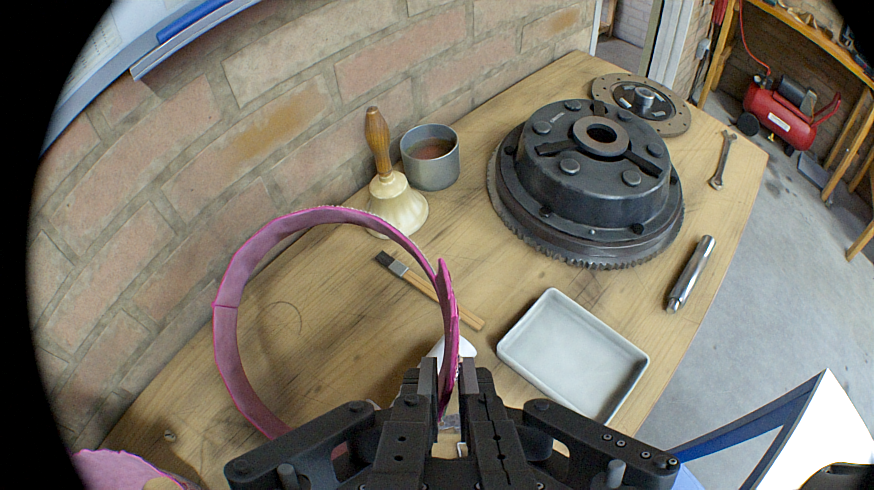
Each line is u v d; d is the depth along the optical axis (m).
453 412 0.373
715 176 0.531
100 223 0.251
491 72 0.608
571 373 0.387
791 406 0.443
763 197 1.664
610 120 0.465
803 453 0.333
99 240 0.258
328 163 0.471
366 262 0.467
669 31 1.361
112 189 0.249
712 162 0.555
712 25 1.679
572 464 0.113
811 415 0.358
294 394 0.381
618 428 0.356
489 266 0.460
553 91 0.646
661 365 0.388
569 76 0.675
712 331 1.304
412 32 0.438
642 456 0.099
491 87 0.631
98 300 0.279
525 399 0.378
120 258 0.288
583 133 0.450
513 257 0.465
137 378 0.365
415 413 0.127
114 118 0.216
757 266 1.446
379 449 0.098
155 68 0.226
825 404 0.362
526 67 0.669
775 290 1.378
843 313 1.285
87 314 0.269
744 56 1.890
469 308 0.433
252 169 0.385
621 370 0.386
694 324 0.411
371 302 0.439
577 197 0.424
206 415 0.362
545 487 0.092
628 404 0.369
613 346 0.400
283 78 0.348
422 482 0.092
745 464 1.021
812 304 1.327
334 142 0.458
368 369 0.398
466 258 0.466
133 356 0.350
